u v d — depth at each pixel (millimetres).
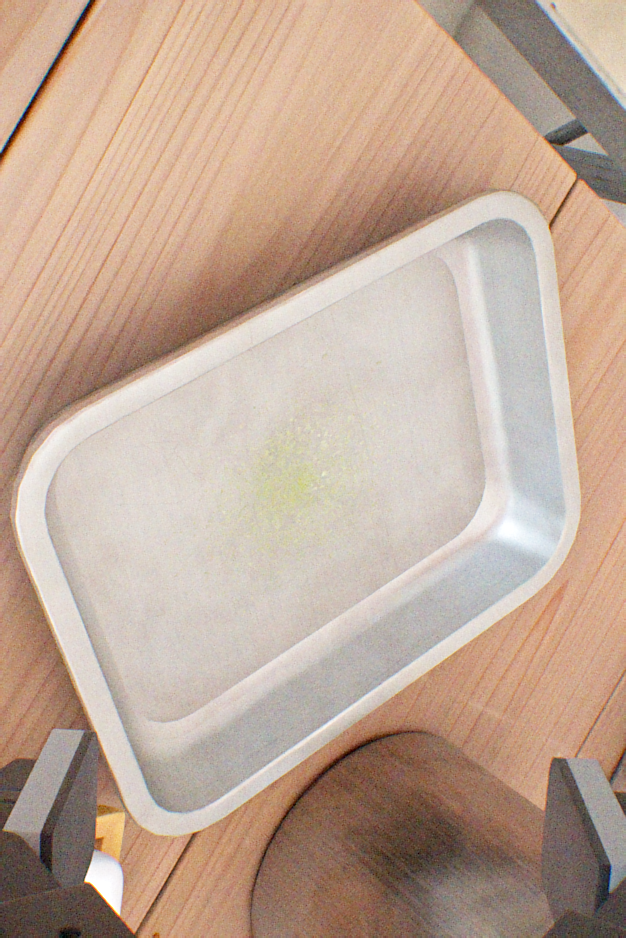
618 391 503
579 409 493
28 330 346
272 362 393
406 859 435
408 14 384
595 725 576
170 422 378
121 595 389
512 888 416
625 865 175
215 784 411
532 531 470
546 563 464
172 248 364
